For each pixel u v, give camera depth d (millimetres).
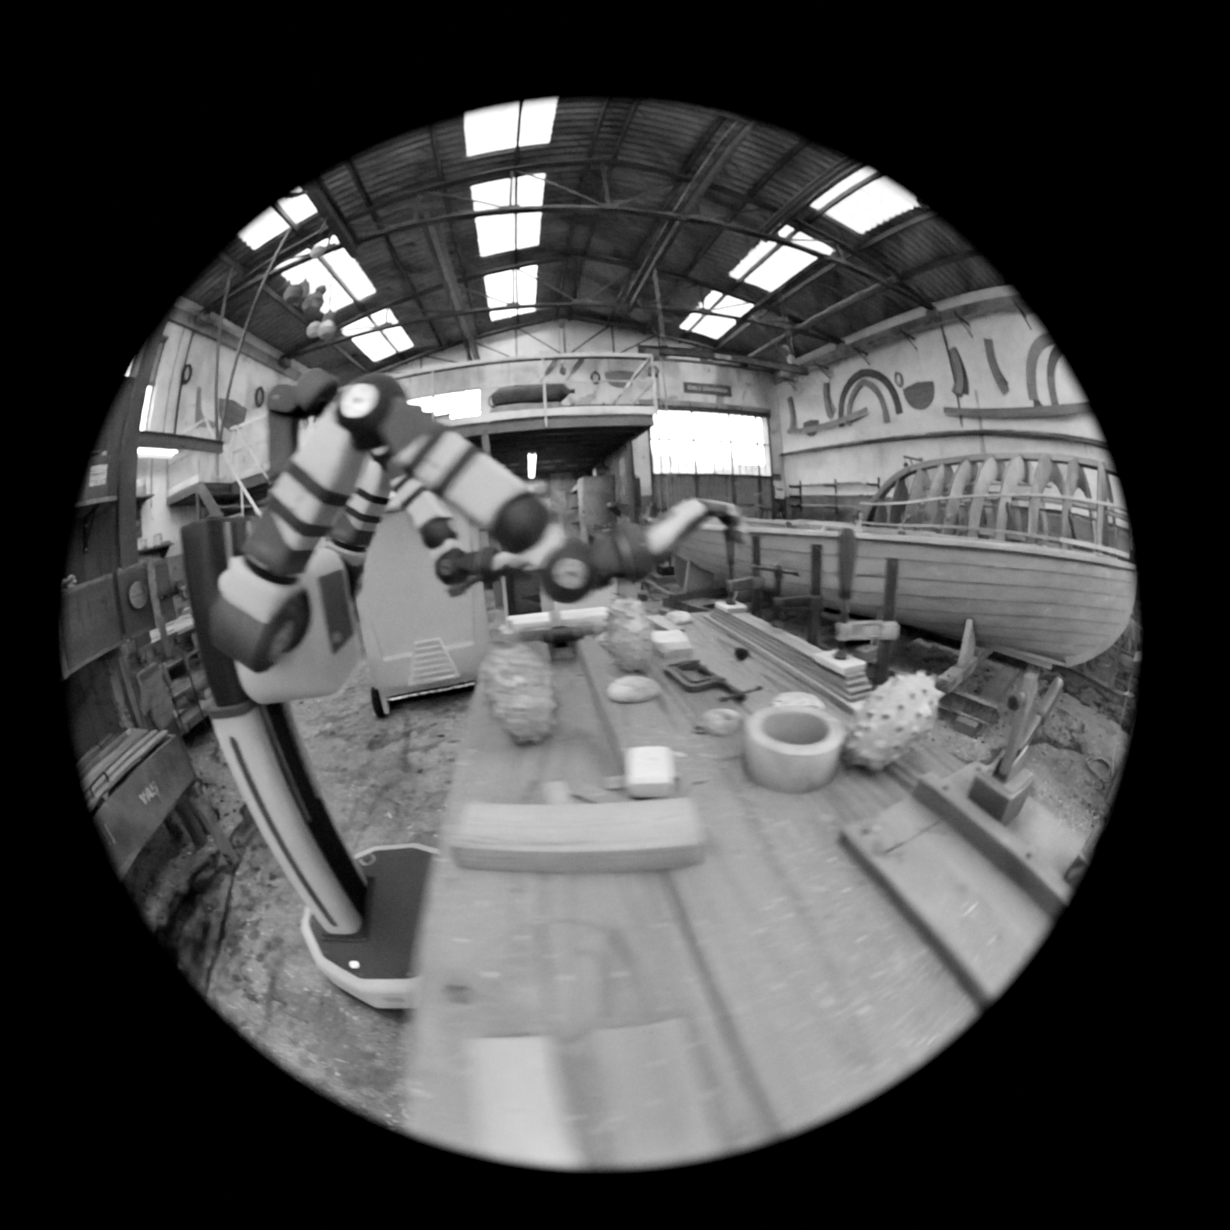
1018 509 3179
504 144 2388
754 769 401
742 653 735
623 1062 134
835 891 245
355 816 1450
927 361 5151
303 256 2827
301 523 359
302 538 371
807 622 3795
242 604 355
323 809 731
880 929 197
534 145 2563
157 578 994
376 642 2220
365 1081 397
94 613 598
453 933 240
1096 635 1023
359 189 2222
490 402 9829
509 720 480
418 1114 87
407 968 618
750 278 6107
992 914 145
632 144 2700
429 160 2282
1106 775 731
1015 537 2455
